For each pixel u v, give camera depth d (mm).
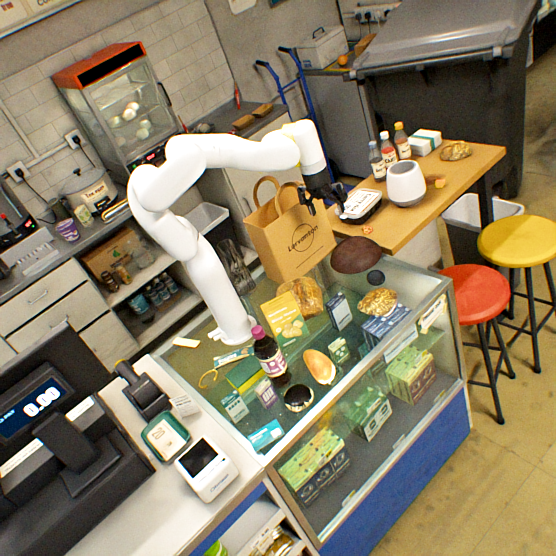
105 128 2568
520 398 2074
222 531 1200
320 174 1374
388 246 1669
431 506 1870
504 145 2637
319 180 1383
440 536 1782
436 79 2492
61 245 2628
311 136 1310
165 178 1165
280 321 1414
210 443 1209
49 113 2752
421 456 1741
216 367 1491
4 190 2514
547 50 4374
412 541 1801
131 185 1275
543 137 3461
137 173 1241
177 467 1194
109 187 2744
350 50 3556
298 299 1499
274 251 1588
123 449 1244
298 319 1432
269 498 1369
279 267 1627
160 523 1173
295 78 3682
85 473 1208
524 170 3249
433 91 2542
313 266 1719
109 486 1207
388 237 1706
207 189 3330
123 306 3393
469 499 1843
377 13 3372
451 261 2834
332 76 3374
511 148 2697
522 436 1952
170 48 3044
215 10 3148
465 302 1743
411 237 1699
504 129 2577
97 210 2722
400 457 1646
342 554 1613
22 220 2596
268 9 3370
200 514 1156
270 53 3487
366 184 2018
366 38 3339
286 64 3596
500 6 2408
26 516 1187
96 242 3136
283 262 1628
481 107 2486
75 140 2822
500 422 2009
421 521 1842
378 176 1972
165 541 1134
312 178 1379
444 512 1838
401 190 1745
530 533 1696
